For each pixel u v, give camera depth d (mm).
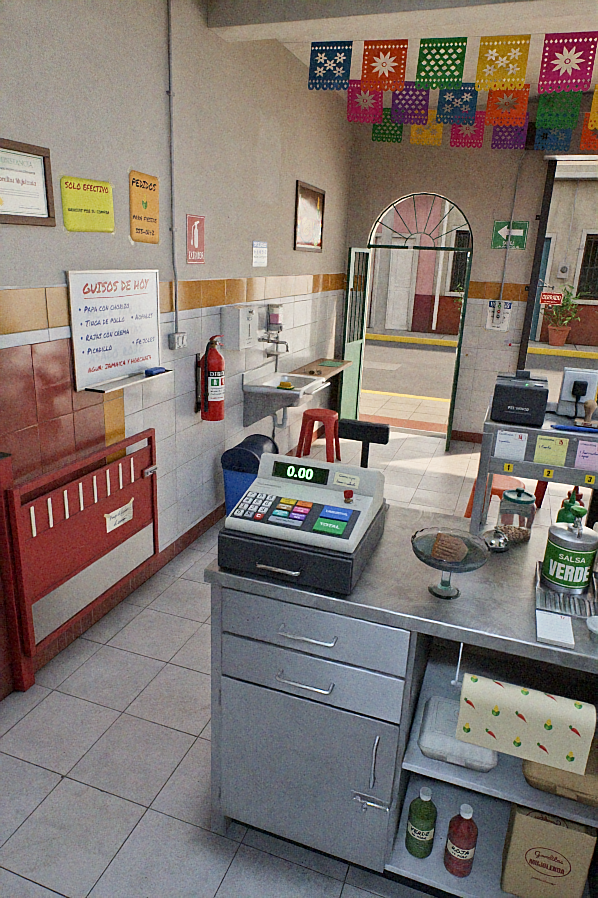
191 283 3292
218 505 4024
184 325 3286
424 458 5514
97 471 2625
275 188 4178
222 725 1720
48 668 2577
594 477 1563
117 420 2839
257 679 1630
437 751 1553
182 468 3491
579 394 1681
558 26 3462
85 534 2618
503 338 5701
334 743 1601
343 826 1669
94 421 2681
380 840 1638
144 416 3048
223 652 1645
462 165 5427
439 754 1559
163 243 3000
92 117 2410
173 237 3045
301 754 1650
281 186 4270
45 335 2328
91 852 1804
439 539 1471
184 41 2924
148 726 2288
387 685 1494
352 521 1548
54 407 2431
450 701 1685
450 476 5082
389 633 1452
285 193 4355
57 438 2473
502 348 5729
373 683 1507
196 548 3668
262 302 4229
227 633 1631
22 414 2275
